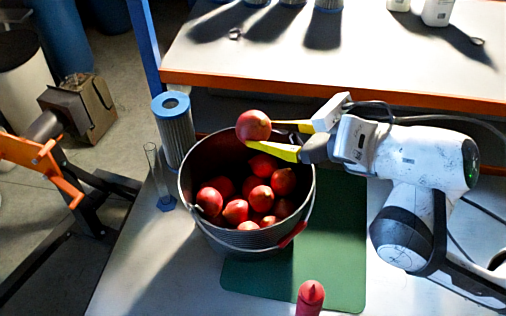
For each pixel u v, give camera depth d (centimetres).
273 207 105.9
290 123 77.3
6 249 208.2
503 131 134.4
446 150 53.6
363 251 107.4
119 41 340.1
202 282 103.7
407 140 57.0
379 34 129.8
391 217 57.5
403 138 57.6
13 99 231.9
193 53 126.3
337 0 137.4
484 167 124.6
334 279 102.5
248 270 105.0
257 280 103.1
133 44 336.0
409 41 126.6
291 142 103.4
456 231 110.5
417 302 97.7
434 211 57.4
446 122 138.3
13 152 143.6
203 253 109.2
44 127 145.9
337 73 116.6
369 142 60.0
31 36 233.7
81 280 195.6
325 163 129.1
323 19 137.2
